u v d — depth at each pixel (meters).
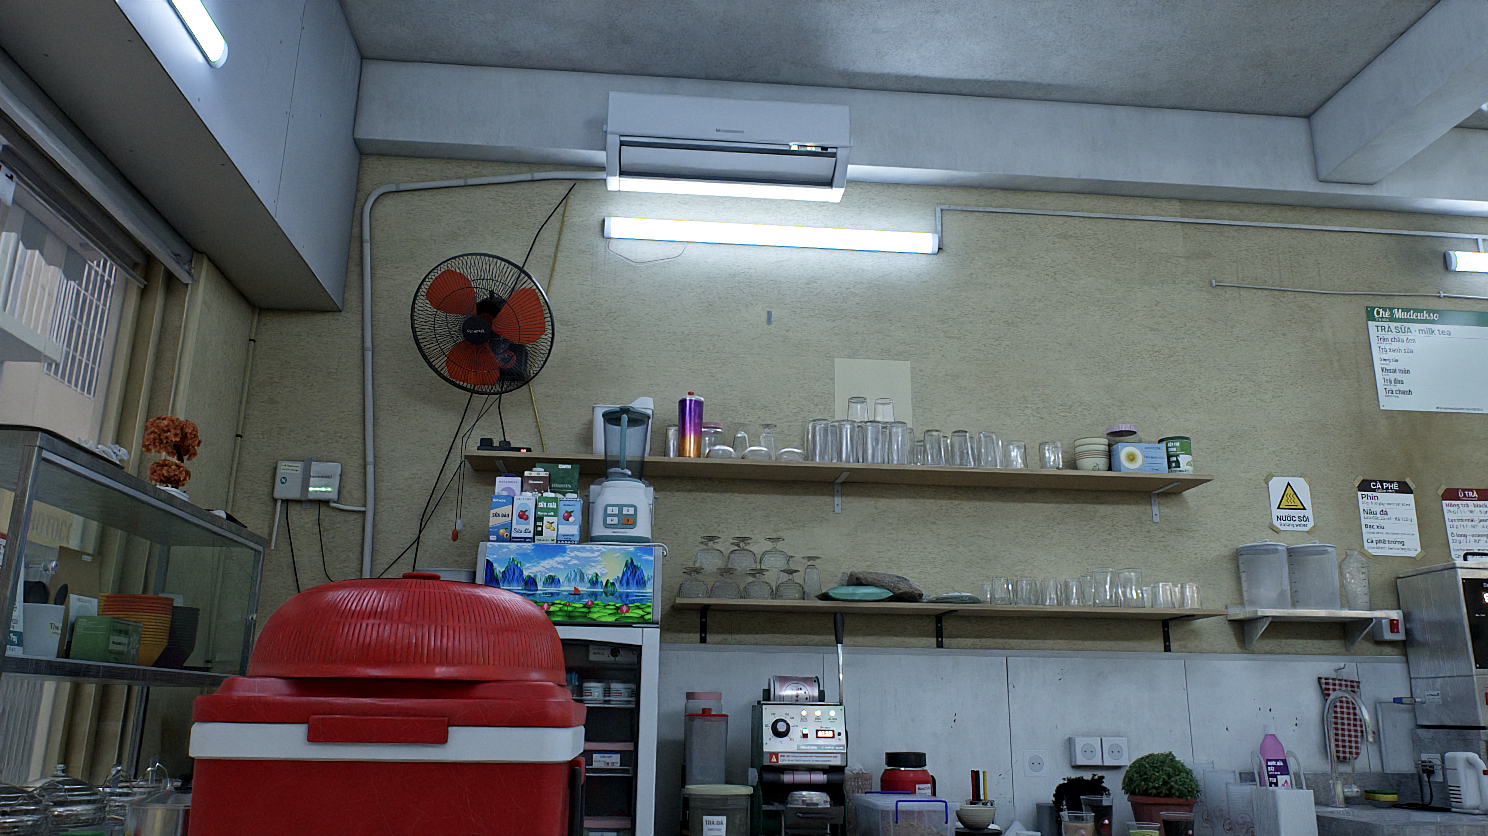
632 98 3.627
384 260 3.741
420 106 3.775
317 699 1.509
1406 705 3.633
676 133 3.606
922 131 3.924
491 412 3.633
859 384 3.774
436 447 3.586
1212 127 4.037
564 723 1.540
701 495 3.622
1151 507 3.750
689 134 3.610
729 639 3.506
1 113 2.459
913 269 3.907
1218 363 3.917
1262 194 4.031
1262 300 3.999
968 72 3.838
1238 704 3.584
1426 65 3.462
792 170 3.676
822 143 3.647
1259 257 4.046
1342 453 3.867
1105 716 3.536
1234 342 3.944
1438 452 3.901
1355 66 3.764
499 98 3.810
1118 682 3.569
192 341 3.149
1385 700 3.565
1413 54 3.524
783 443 3.694
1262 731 3.568
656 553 2.980
